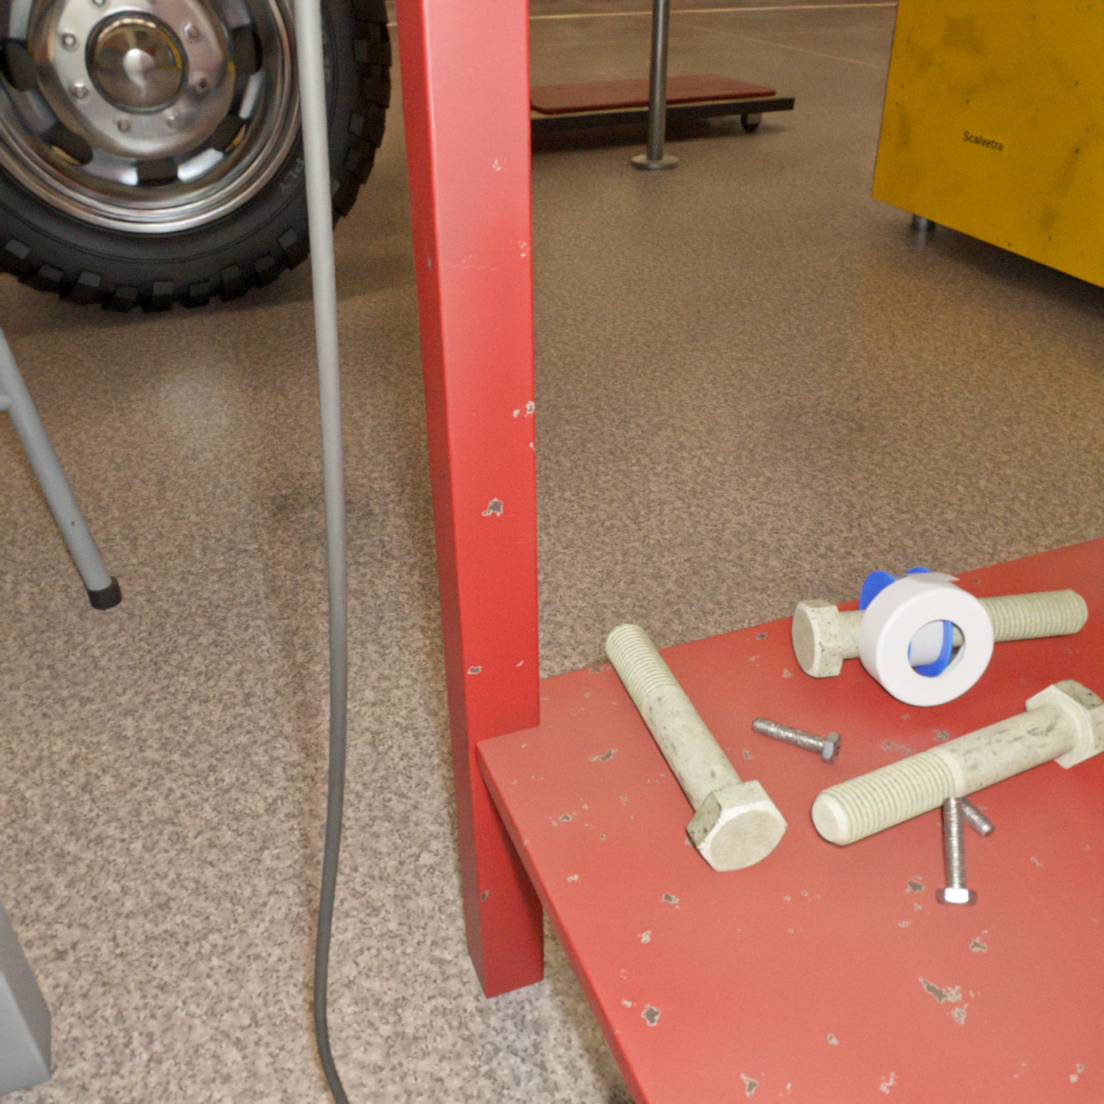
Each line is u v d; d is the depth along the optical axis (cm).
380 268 173.5
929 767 42.7
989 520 103.6
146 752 76.2
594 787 46.2
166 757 75.8
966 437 119.3
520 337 39.3
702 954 38.9
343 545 32.3
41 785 73.4
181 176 151.2
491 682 47.2
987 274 170.0
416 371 136.2
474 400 39.9
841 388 131.1
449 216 36.0
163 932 62.9
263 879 66.4
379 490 109.4
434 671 84.1
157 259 149.5
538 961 58.9
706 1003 37.2
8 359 79.8
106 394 130.8
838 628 49.8
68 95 138.3
